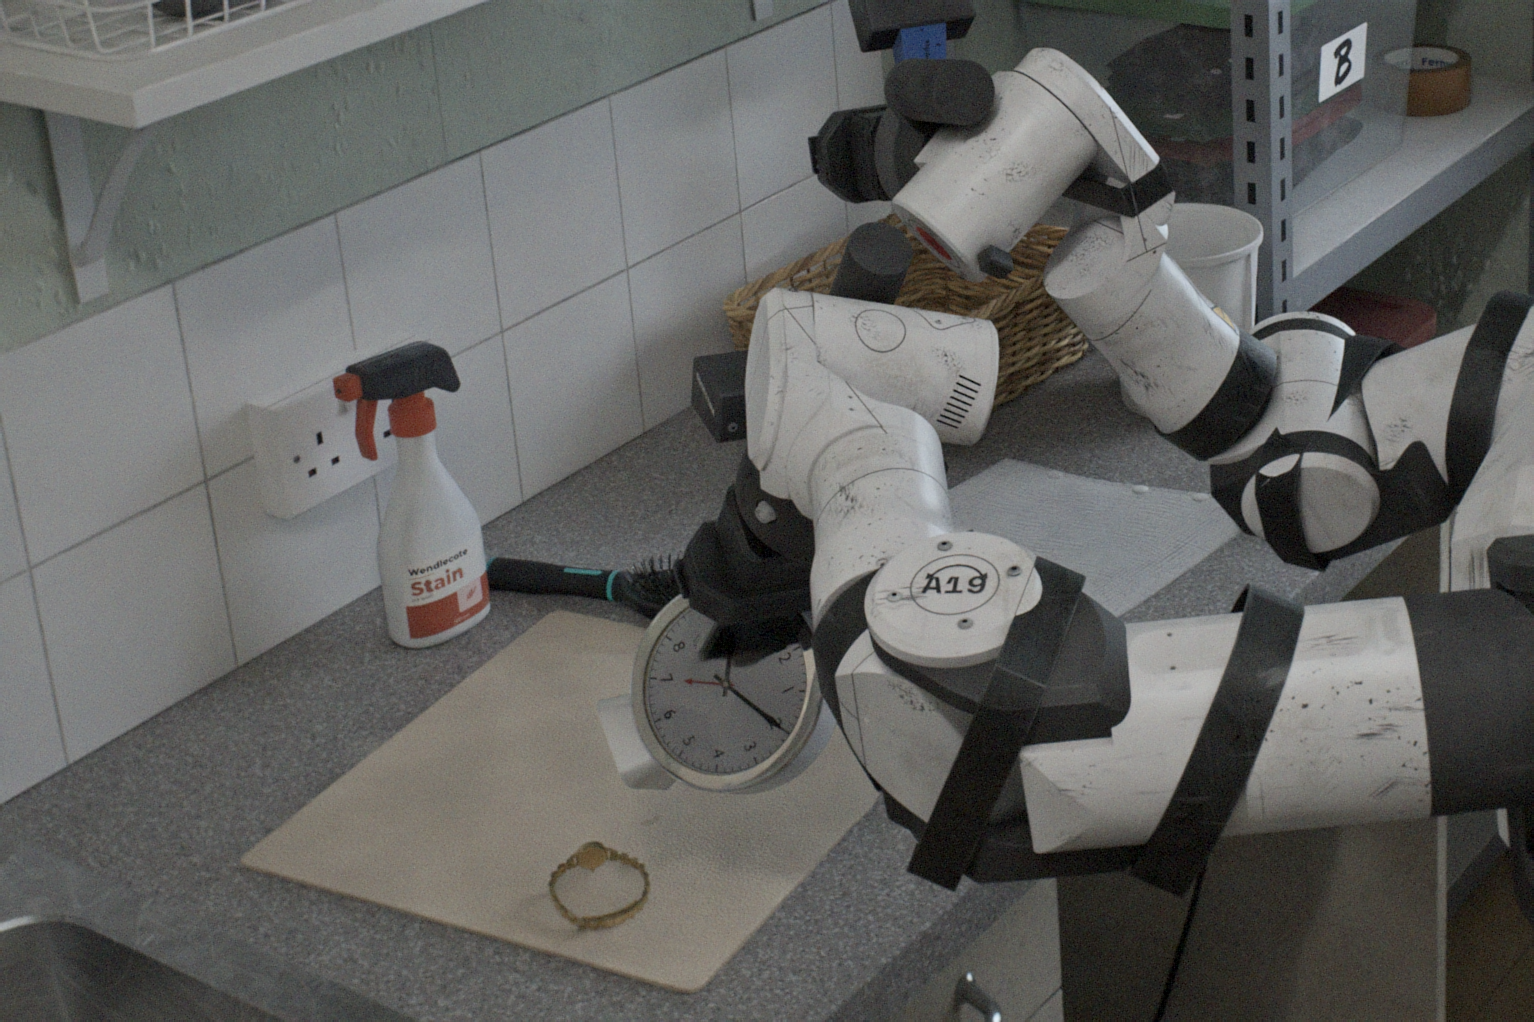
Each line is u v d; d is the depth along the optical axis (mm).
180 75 1511
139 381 1817
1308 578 1968
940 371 1337
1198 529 2043
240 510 1911
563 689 1871
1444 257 3047
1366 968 2464
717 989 1546
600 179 2177
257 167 1882
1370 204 2557
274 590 1950
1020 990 1780
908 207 1408
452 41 2022
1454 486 1514
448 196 2035
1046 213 2584
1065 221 2561
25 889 1678
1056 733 1074
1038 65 1425
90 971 1651
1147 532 2050
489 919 1618
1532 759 1063
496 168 2074
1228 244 2280
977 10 2607
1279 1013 2543
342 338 1967
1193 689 1075
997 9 2636
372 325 1990
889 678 1106
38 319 1748
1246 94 2313
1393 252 3084
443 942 1604
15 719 1775
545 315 2147
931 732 1109
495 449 2123
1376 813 1082
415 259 2017
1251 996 2557
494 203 2078
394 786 1765
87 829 1743
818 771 1752
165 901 1661
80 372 1775
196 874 1687
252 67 1552
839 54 2421
